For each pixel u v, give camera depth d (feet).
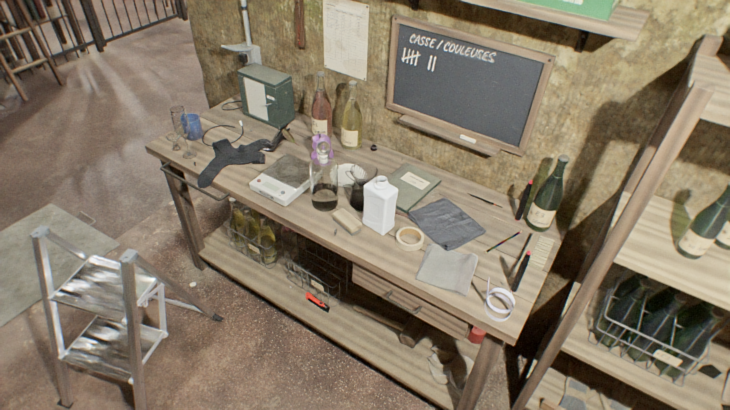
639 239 4.279
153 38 16.042
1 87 13.222
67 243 5.622
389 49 5.622
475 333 6.512
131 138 11.505
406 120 5.858
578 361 6.653
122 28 16.626
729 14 3.637
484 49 4.907
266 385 6.590
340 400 6.462
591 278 4.389
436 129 5.724
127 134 11.629
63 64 14.394
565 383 6.342
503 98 5.098
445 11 4.954
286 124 6.581
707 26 3.759
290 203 5.573
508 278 4.813
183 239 8.645
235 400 6.411
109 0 18.740
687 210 4.607
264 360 6.876
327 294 7.221
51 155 10.888
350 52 5.962
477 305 4.547
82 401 6.321
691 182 4.516
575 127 4.860
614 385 6.309
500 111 5.207
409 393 6.569
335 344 7.111
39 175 10.325
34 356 6.790
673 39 3.944
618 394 6.225
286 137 6.431
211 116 6.972
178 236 8.698
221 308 7.531
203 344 7.038
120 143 11.332
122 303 5.473
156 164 10.752
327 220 5.374
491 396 6.570
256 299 7.686
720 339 5.245
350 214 5.300
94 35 14.686
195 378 6.631
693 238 3.980
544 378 6.443
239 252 7.834
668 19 3.887
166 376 6.637
